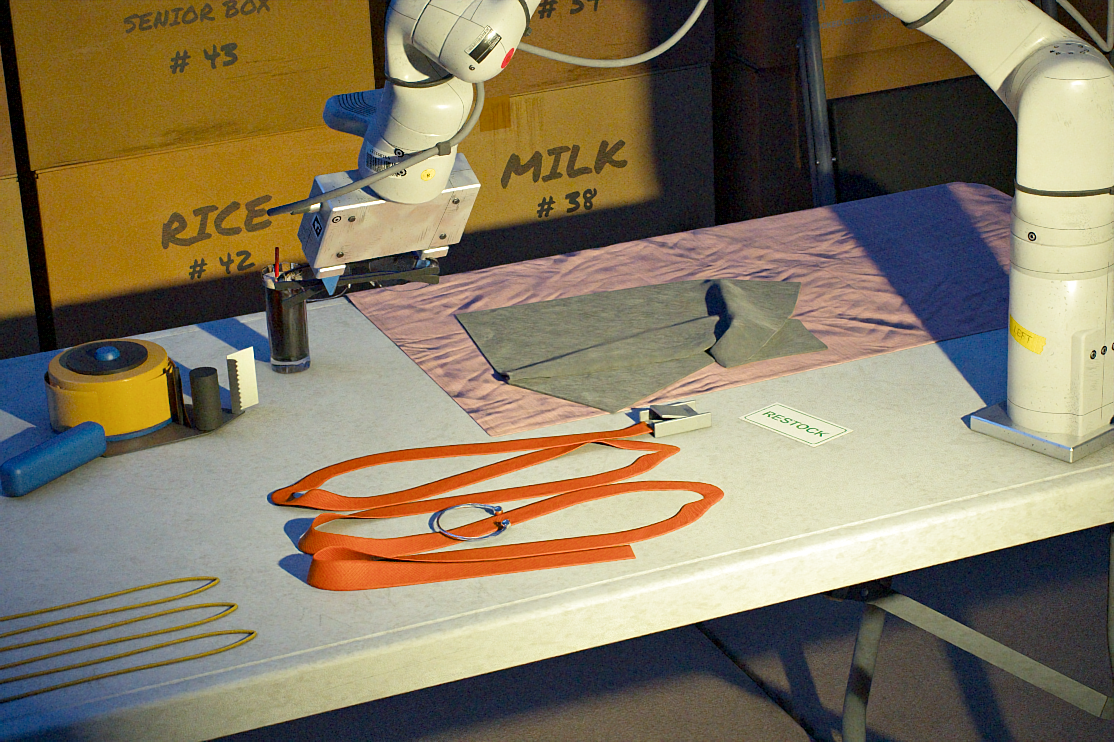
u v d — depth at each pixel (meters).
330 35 3.736
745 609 2.122
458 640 2.025
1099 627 3.541
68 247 3.687
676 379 2.466
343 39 3.746
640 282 2.721
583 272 2.757
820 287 2.684
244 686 1.966
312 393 2.485
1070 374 2.258
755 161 4.021
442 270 3.931
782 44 3.942
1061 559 3.735
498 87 3.865
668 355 2.508
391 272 2.220
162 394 2.414
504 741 3.333
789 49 3.949
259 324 2.663
